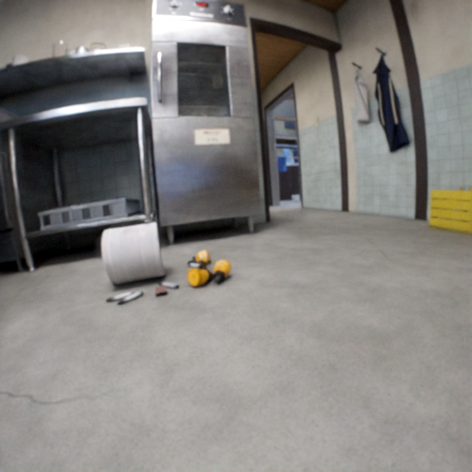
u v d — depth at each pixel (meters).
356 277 0.589
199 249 1.074
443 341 0.274
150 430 0.190
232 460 0.161
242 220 1.811
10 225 0.748
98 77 1.171
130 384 0.259
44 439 0.147
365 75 1.674
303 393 0.241
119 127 1.096
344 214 2.159
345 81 1.930
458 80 0.944
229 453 0.168
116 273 0.587
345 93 1.985
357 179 2.142
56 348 0.317
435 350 0.261
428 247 0.795
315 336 0.358
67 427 0.171
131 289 0.613
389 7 1.146
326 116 2.363
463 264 0.563
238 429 0.197
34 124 0.722
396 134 1.549
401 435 0.156
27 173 0.891
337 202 2.512
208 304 0.509
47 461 0.124
